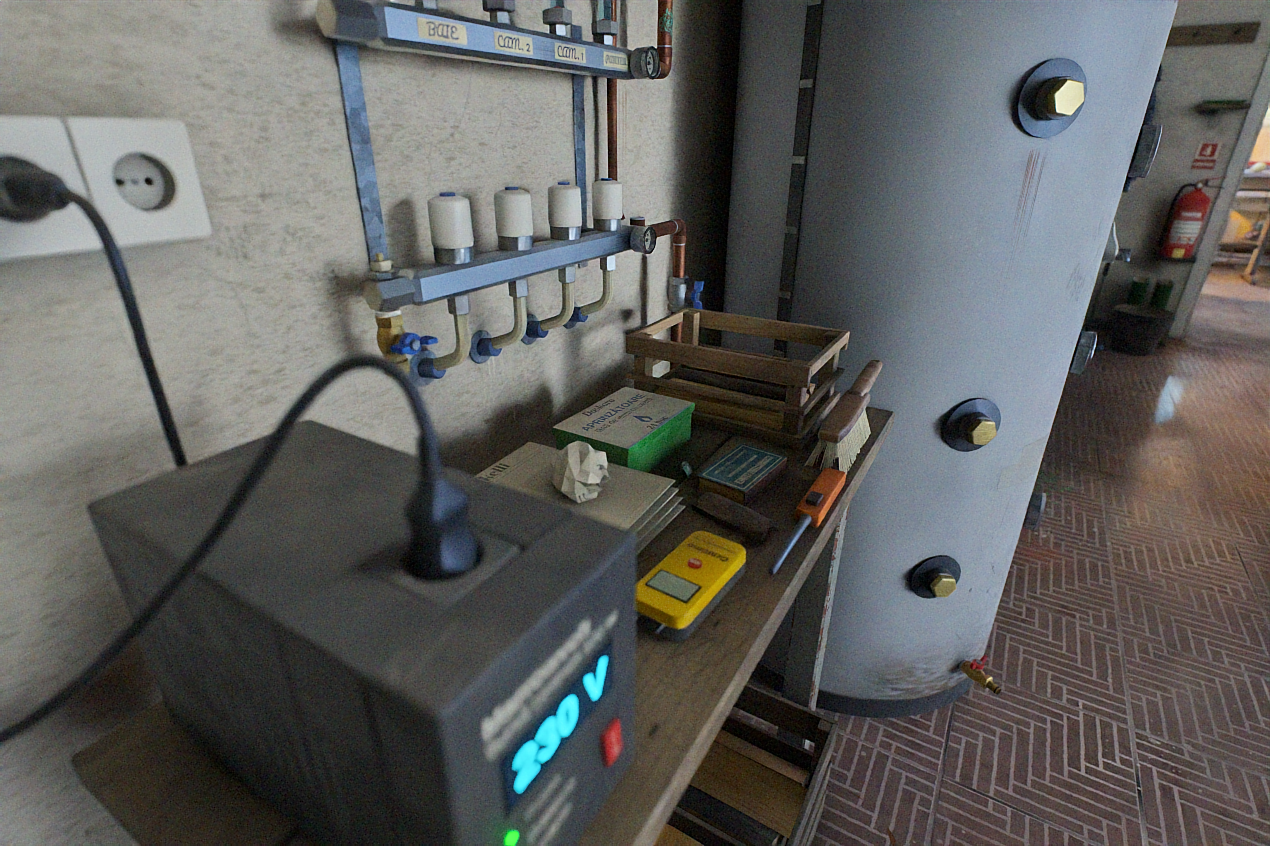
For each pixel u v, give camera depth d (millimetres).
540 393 999
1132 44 900
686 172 1247
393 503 385
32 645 505
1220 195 3818
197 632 356
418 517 309
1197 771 1320
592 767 376
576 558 336
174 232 483
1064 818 1228
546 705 313
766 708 1211
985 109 901
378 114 661
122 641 324
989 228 965
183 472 418
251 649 321
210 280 558
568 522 367
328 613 297
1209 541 2070
